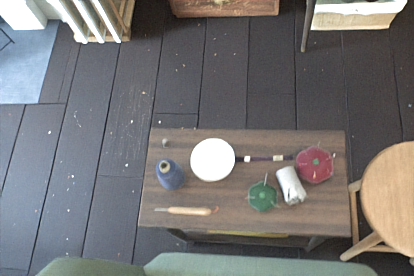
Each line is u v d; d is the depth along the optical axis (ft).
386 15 5.368
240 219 2.929
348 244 4.611
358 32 5.718
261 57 5.759
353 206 4.295
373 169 3.378
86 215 5.150
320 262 2.864
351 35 5.713
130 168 5.331
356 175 4.914
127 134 5.539
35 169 5.507
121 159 5.400
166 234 4.924
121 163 5.377
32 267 4.970
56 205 5.257
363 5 5.167
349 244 4.610
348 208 2.862
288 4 6.071
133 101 5.737
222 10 5.819
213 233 4.208
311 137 3.109
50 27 6.493
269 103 5.451
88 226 5.090
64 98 5.910
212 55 5.878
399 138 5.029
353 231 4.203
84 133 5.632
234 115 5.448
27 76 6.158
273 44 5.820
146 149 5.412
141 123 5.579
